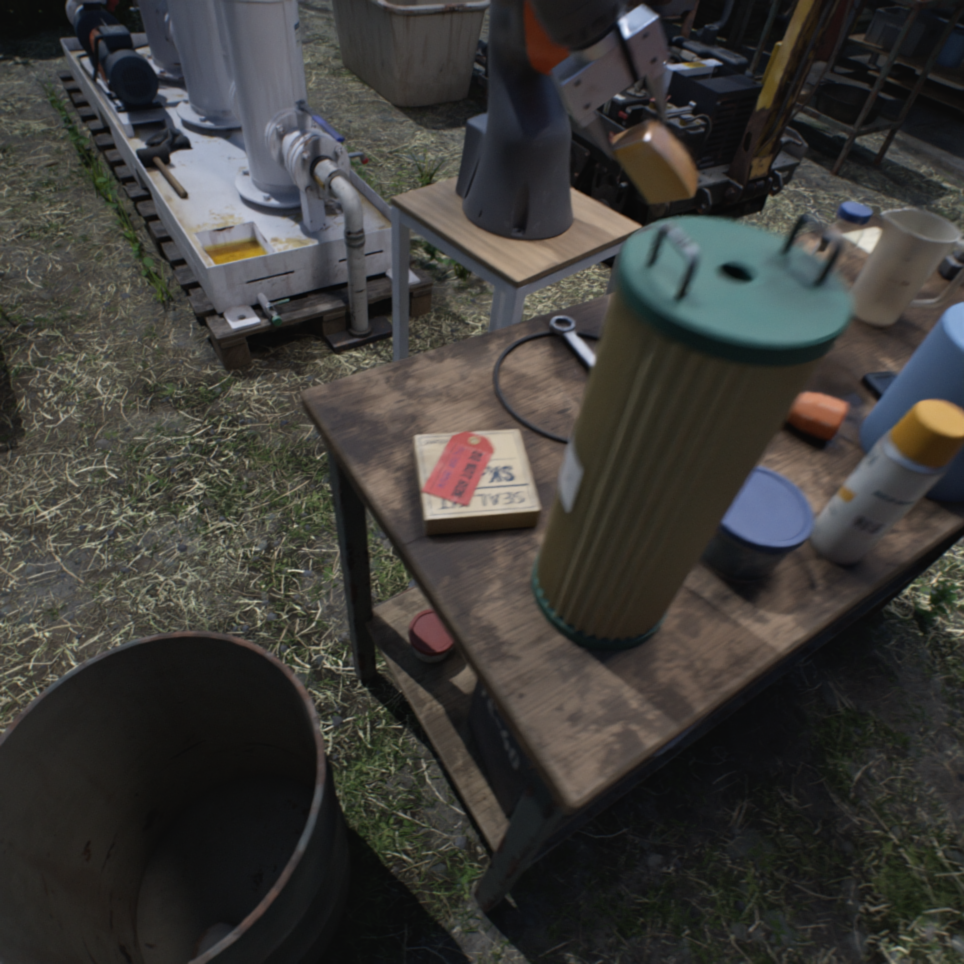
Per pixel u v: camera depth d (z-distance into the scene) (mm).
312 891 848
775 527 672
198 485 1800
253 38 1952
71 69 3137
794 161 2595
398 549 723
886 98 4701
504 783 1015
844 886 1300
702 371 390
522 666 629
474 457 762
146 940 1125
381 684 1480
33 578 1568
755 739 1480
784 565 741
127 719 951
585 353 943
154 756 1064
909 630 1715
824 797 1411
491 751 1045
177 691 970
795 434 892
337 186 1927
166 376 2073
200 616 1546
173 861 1204
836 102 3572
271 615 1560
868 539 710
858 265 1229
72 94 3078
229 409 2004
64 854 908
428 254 2575
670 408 414
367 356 2235
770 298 394
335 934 1169
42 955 743
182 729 1061
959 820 1407
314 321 2266
